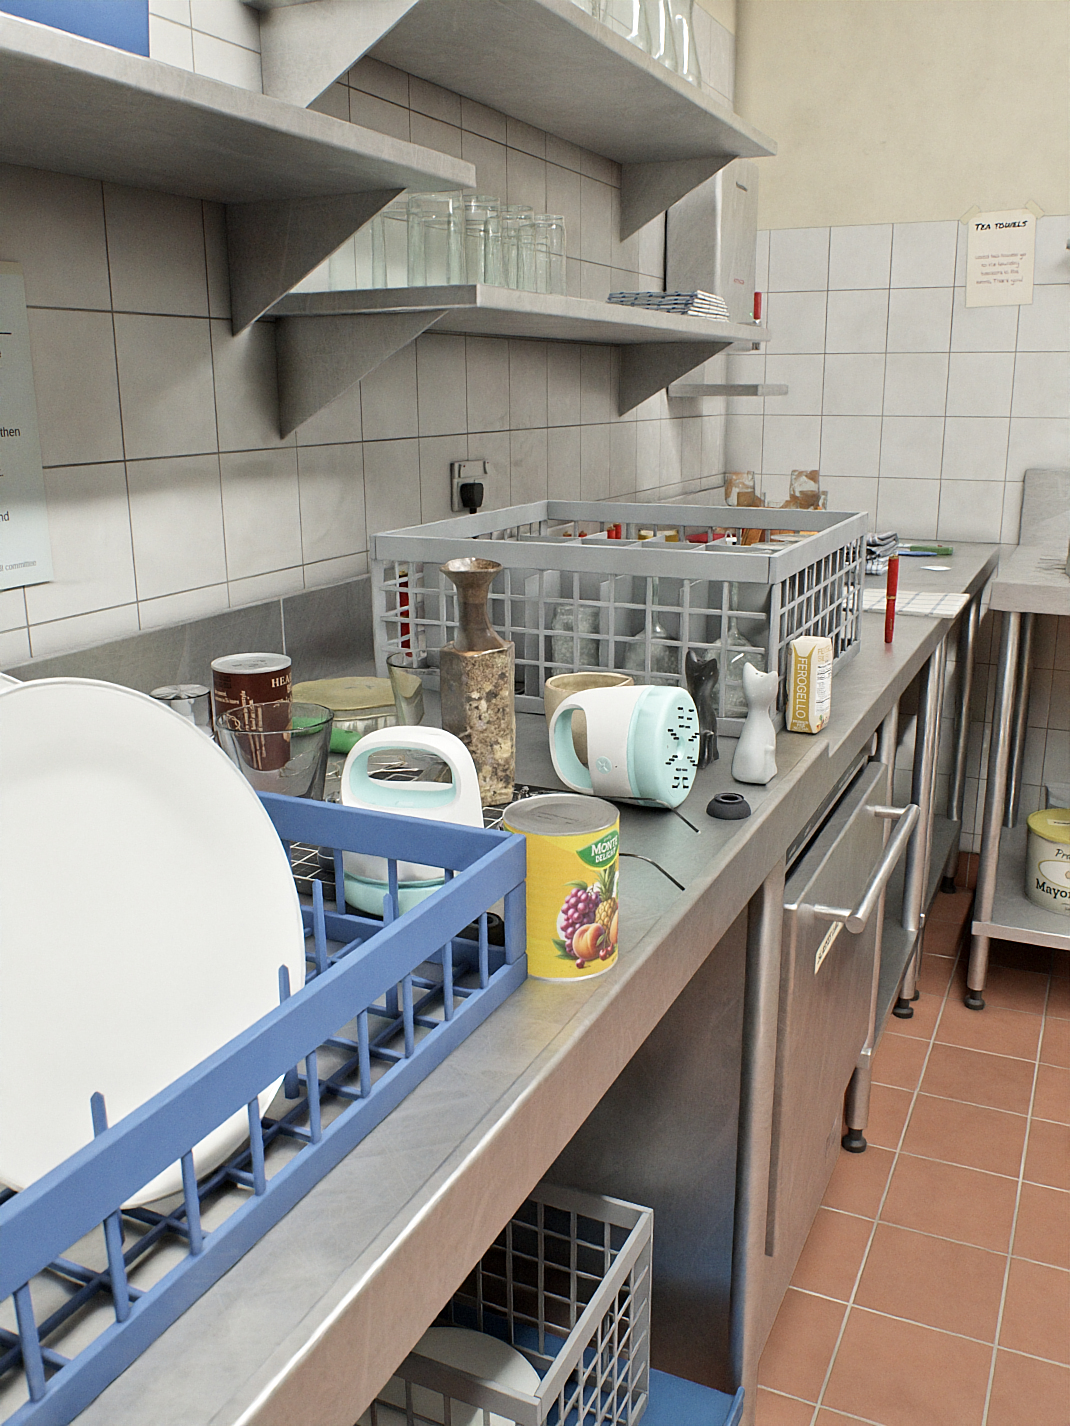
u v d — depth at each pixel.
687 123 1.986
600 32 1.504
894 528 3.030
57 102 0.862
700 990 1.395
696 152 2.234
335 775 1.200
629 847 1.008
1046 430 2.827
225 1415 0.425
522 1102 0.620
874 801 1.735
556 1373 1.106
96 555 1.243
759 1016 1.294
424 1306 0.541
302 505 1.551
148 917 0.606
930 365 2.903
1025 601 2.279
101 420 1.229
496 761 1.090
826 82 2.850
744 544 1.873
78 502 1.214
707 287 2.593
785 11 2.850
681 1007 1.411
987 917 2.486
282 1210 0.555
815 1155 1.607
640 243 2.493
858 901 1.420
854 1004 1.769
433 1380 1.117
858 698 1.482
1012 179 2.732
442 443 1.853
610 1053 0.733
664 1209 1.490
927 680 2.327
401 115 1.657
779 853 1.090
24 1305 0.417
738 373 3.104
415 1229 0.526
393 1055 0.681
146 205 1.252
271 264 1.349
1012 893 2.631
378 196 1.274
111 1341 0.458
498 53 1.560
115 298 1.228
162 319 1.291
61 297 1.165
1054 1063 2.333
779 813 1.073
